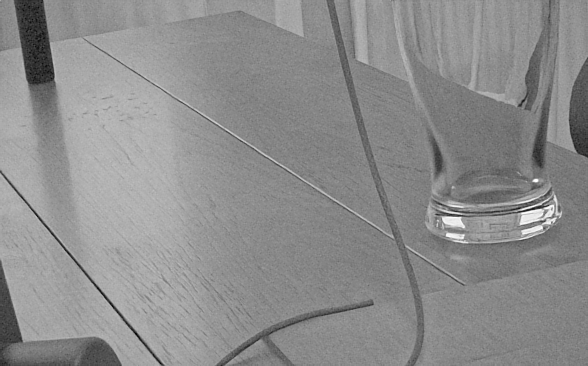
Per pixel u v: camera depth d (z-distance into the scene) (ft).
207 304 2.647
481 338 2.354
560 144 8.752
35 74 4.382
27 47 4.365
